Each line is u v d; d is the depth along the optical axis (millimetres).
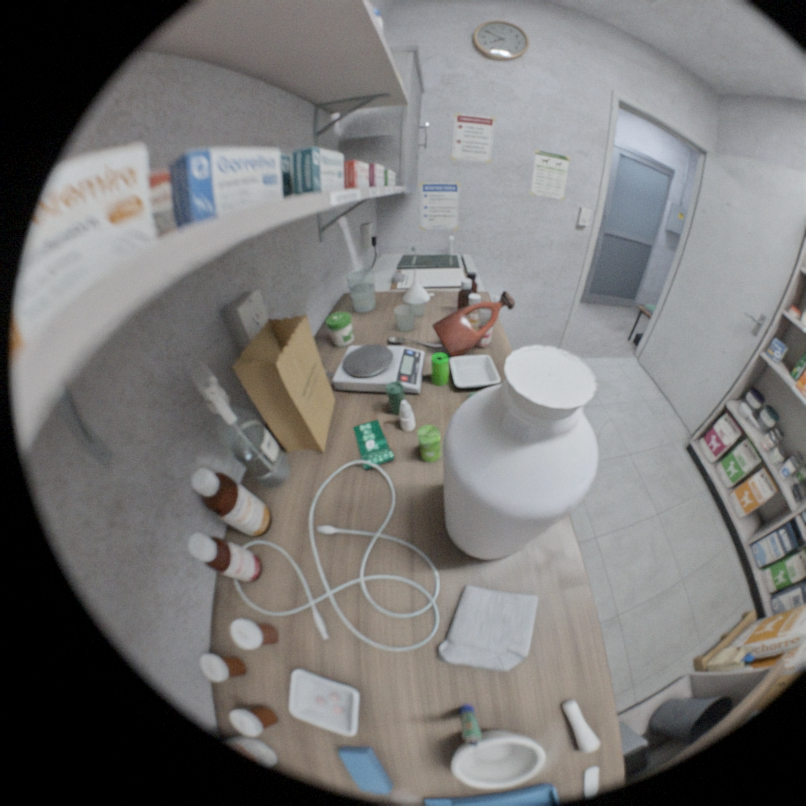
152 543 83
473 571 261
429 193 1227
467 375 563
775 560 424
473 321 683
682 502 1080
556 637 180
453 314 594
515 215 1351
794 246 548
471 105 913
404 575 248
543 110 934
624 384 1947
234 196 99
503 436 151
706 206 1160
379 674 129
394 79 320
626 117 1678
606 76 731
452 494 183
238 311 294
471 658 154
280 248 442
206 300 249
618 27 422
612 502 1147
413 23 502
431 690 119
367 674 125
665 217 2479
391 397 431
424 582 244
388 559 263
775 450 676
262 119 233
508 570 263
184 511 159
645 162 1995
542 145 1078
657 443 1458
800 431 614
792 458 561
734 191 864
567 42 595
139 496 93
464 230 1388
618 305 3285
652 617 586
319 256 651
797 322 565
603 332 2625
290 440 357
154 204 55
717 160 888
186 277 200
